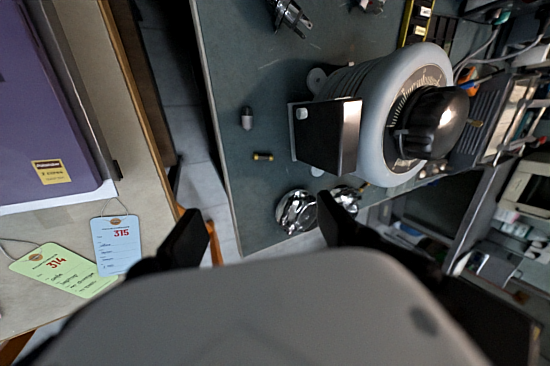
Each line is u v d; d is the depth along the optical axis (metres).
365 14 0.271
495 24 0.378
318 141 0.218
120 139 0.202
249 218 0.298
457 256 1.026
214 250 0.839
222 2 0.188
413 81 0.194
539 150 0.977
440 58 0.202
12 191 0.137
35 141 0.134
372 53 0.302
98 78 0.178
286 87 0.252
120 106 0.192
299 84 0.259
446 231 1.480
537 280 1.100
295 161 0.303
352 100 0.174
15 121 0.127
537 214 0.865
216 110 0.220
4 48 0.115
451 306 0.058
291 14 0.194
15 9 0.112
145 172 0.224
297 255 0.055
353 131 0.189
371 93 0.186
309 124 0.225
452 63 0.421
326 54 0.263
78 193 0.156
